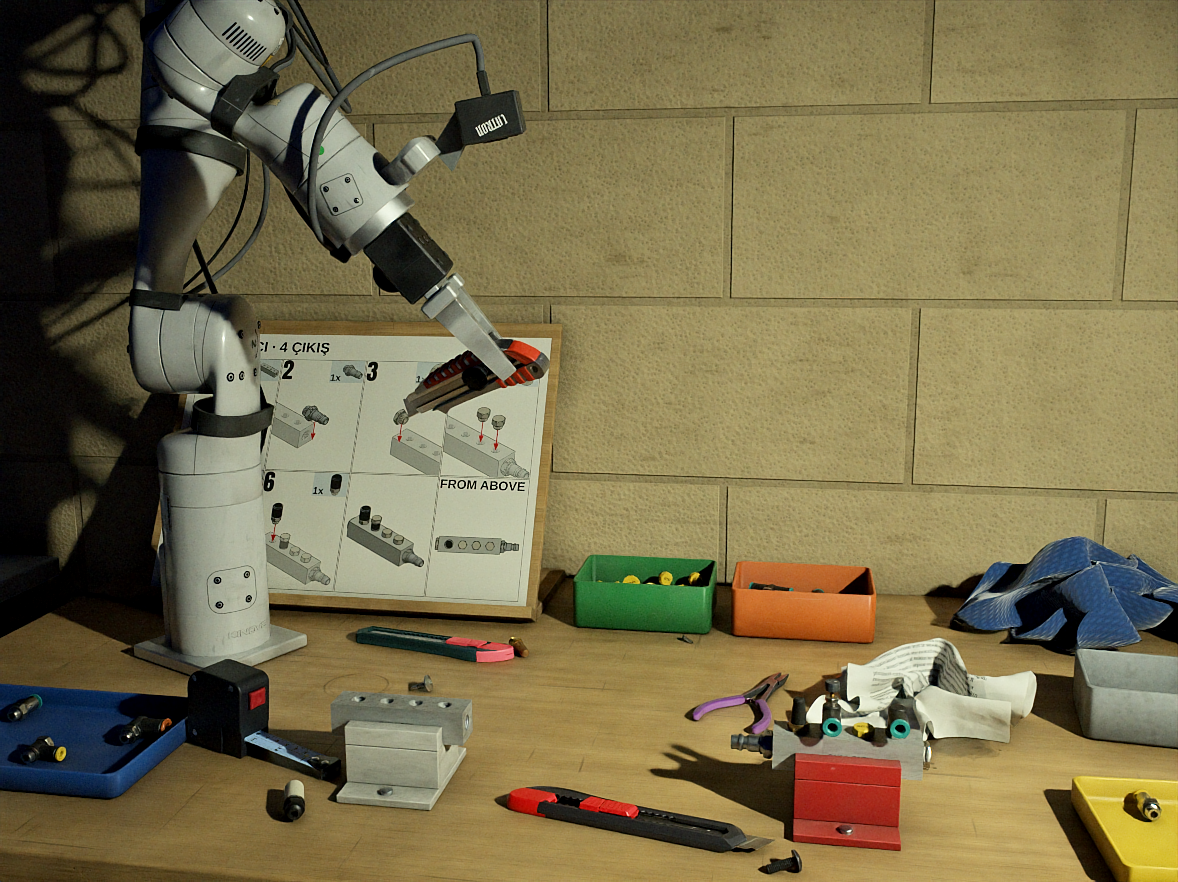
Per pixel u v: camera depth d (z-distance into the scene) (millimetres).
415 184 1305
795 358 1267
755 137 1233
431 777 835
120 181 1366
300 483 1282
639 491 1324
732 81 1227
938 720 927
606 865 747
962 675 936
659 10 1227
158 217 1040
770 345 1269
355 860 754
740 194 1246
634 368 1299
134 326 1031
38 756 884
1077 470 1236
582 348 1306
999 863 748
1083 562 1123
